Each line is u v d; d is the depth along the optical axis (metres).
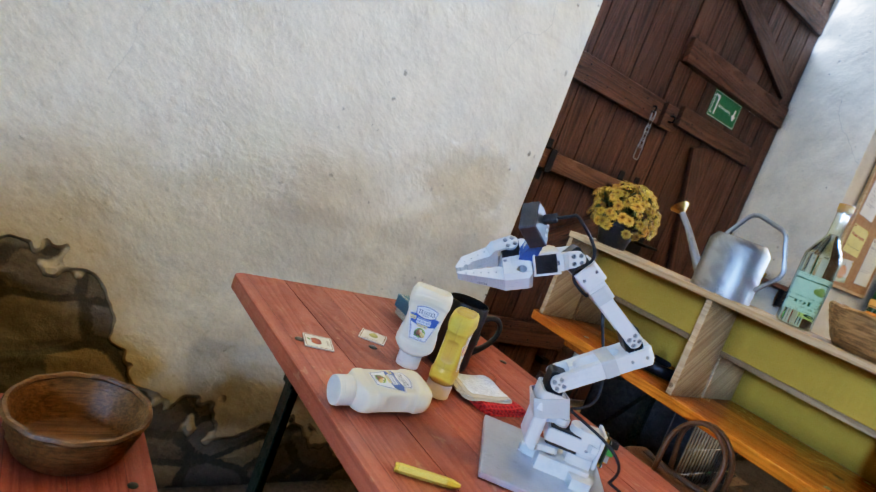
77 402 1.037
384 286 1.837
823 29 3.622
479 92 1.804
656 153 3.201
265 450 0.971
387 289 1.847
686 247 3.613
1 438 0.932
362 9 1.535
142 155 1.364
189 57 1.353
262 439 1.769
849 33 3.538
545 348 3.146
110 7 1.244
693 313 1.645
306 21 1.470
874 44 3.424
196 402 1.620
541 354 3.194
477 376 1.072
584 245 1.888
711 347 1.529
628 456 1.011
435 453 0.781
